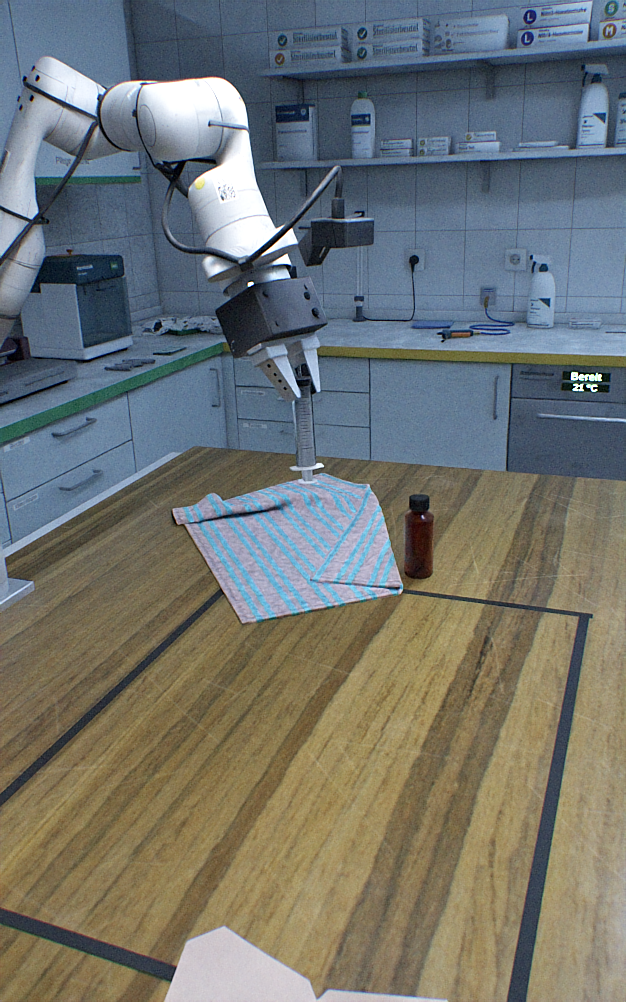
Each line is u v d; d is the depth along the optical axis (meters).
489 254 3.376
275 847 0.792
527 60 3.047
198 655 1.114
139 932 0.709
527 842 0.789
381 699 1.008
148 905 0.735
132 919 0.722
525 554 1.377
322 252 0.805
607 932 0.696
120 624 1.200
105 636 1.170
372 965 0.673
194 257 3.818
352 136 3.257
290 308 0.839
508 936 0.694
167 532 1.510
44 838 0.814
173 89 0.819
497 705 0.990
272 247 0.789
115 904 0.737
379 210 3.467
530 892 0.735
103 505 1.649
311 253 0.794
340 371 3.114
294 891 0.744
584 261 3.265
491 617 1.185
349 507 1.574
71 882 0.762
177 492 1.705
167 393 2.919
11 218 1.077
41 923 0.722
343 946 0.690
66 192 3.264
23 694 1.044
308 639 1.143
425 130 3.306
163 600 1.264
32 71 1.047
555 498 1.609
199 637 1.158
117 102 0.913
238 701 1.013
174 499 1.668
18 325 3.082
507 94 3.167
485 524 1.500
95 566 1.385
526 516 1.529
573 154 2.940
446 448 3.072
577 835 0.796
